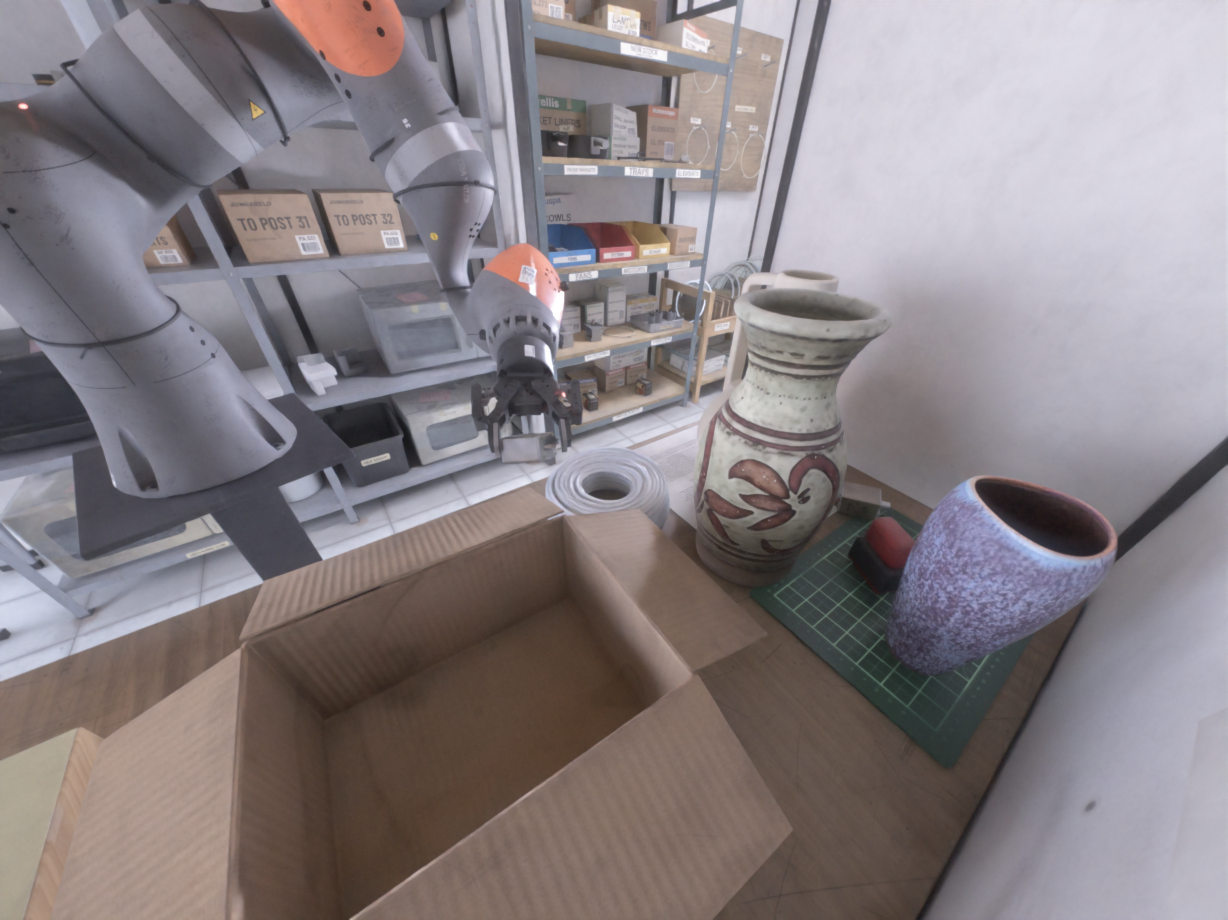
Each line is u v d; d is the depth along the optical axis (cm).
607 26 145.7
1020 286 51.4
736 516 41.2
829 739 35.7
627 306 237.1
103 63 41.8
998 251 52.0
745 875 21.1
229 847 19.3
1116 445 49.3
